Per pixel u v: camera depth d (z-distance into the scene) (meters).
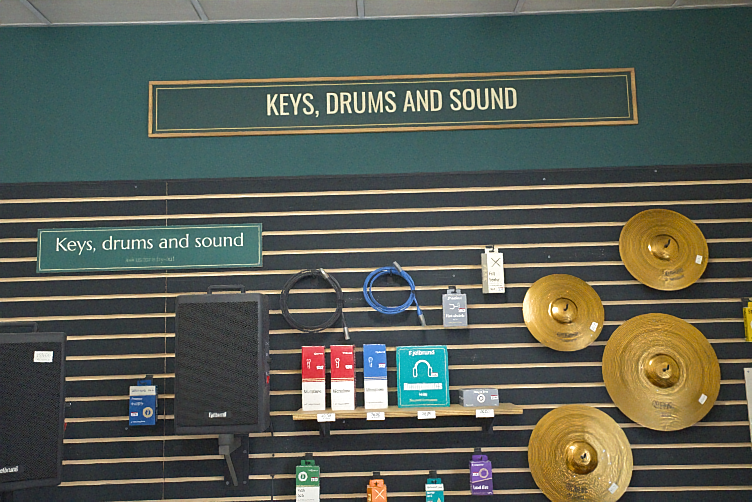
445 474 2.729
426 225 2.848
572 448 2.688
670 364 2.718
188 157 2.905
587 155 2.899
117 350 2.792
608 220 2.847
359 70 2.948
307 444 2.745
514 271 2.824
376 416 2.519
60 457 2.282
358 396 2.766
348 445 2.744
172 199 2.865
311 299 2.813
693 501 2.714
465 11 2.935
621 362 2.746
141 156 2.906
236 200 2.863
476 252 2.833
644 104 2.924
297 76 2.945
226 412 2.445
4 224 2.855
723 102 2.924
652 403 2.707
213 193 2.867
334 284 2.773
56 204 2.864
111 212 2.859
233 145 2.911
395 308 2.751
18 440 2.231
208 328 2.480
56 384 2.291
